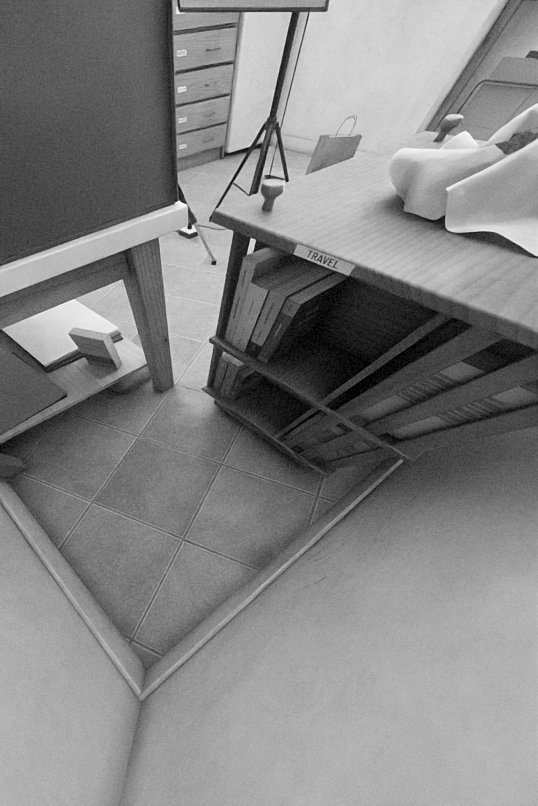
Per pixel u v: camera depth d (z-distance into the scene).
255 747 0.304
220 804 0.275
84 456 0.899
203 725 0.381
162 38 0.253
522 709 0.200
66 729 0.382
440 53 1.513
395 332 0.452
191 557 0.735
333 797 0.224
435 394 0.327
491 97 1.621
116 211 0.356
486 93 1.622
